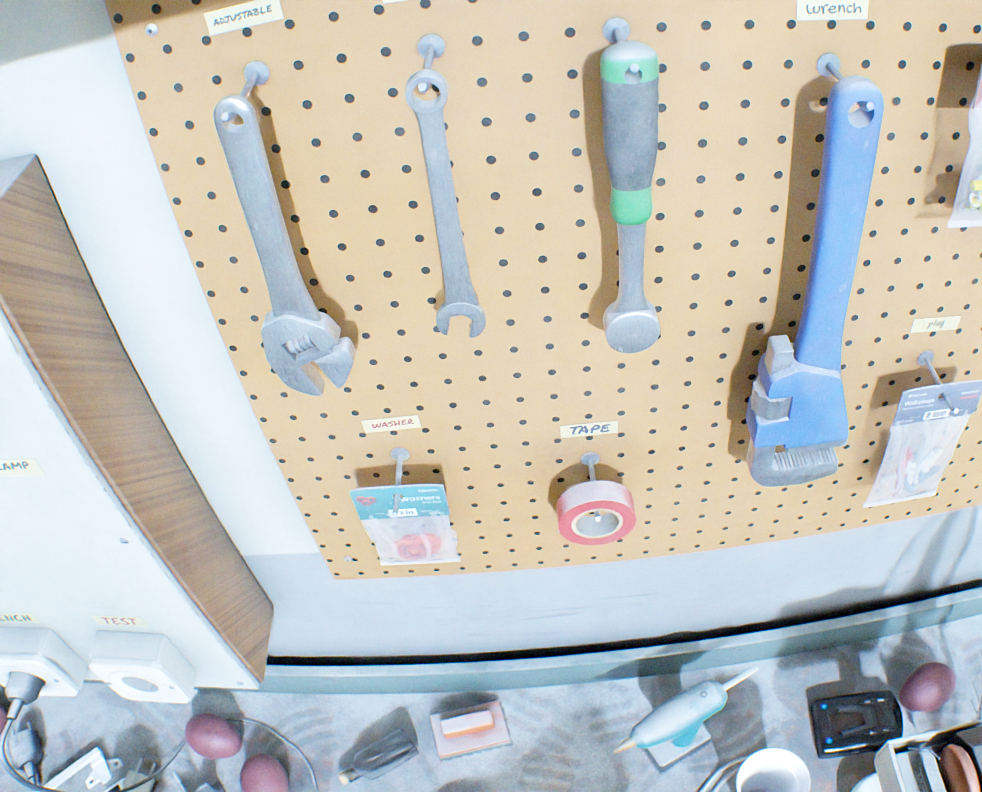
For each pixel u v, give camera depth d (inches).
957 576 36.19
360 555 29.14
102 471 20.80
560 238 20.22
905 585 36.03
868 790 29.84
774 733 33.90
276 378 22.88
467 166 18.70
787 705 34.91
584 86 17.50
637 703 35.95
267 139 17.82
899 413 23.04
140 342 22.89
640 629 36.20
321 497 26.68
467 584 32.53
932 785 21.45
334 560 29.33
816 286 18.97
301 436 24.58
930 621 36.39
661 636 36.88
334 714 36.25
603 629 35.93
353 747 34.87
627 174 16.47
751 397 22.06
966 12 16.26
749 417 22.66
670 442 25.66
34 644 26.23
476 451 25.41
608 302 21.68
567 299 21.53
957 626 36.60
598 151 18.63
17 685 25.89
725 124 18.27
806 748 33.07
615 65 14.85
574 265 20.80
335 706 36.59
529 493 27.00
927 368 24.21
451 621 34.67
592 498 23.97
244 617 29.70
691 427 25.24
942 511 30.06
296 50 16.42
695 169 19.06
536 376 23.36
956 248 20.99
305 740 35.14
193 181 18.36
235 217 19.16
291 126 17.65
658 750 33.19
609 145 16.13
